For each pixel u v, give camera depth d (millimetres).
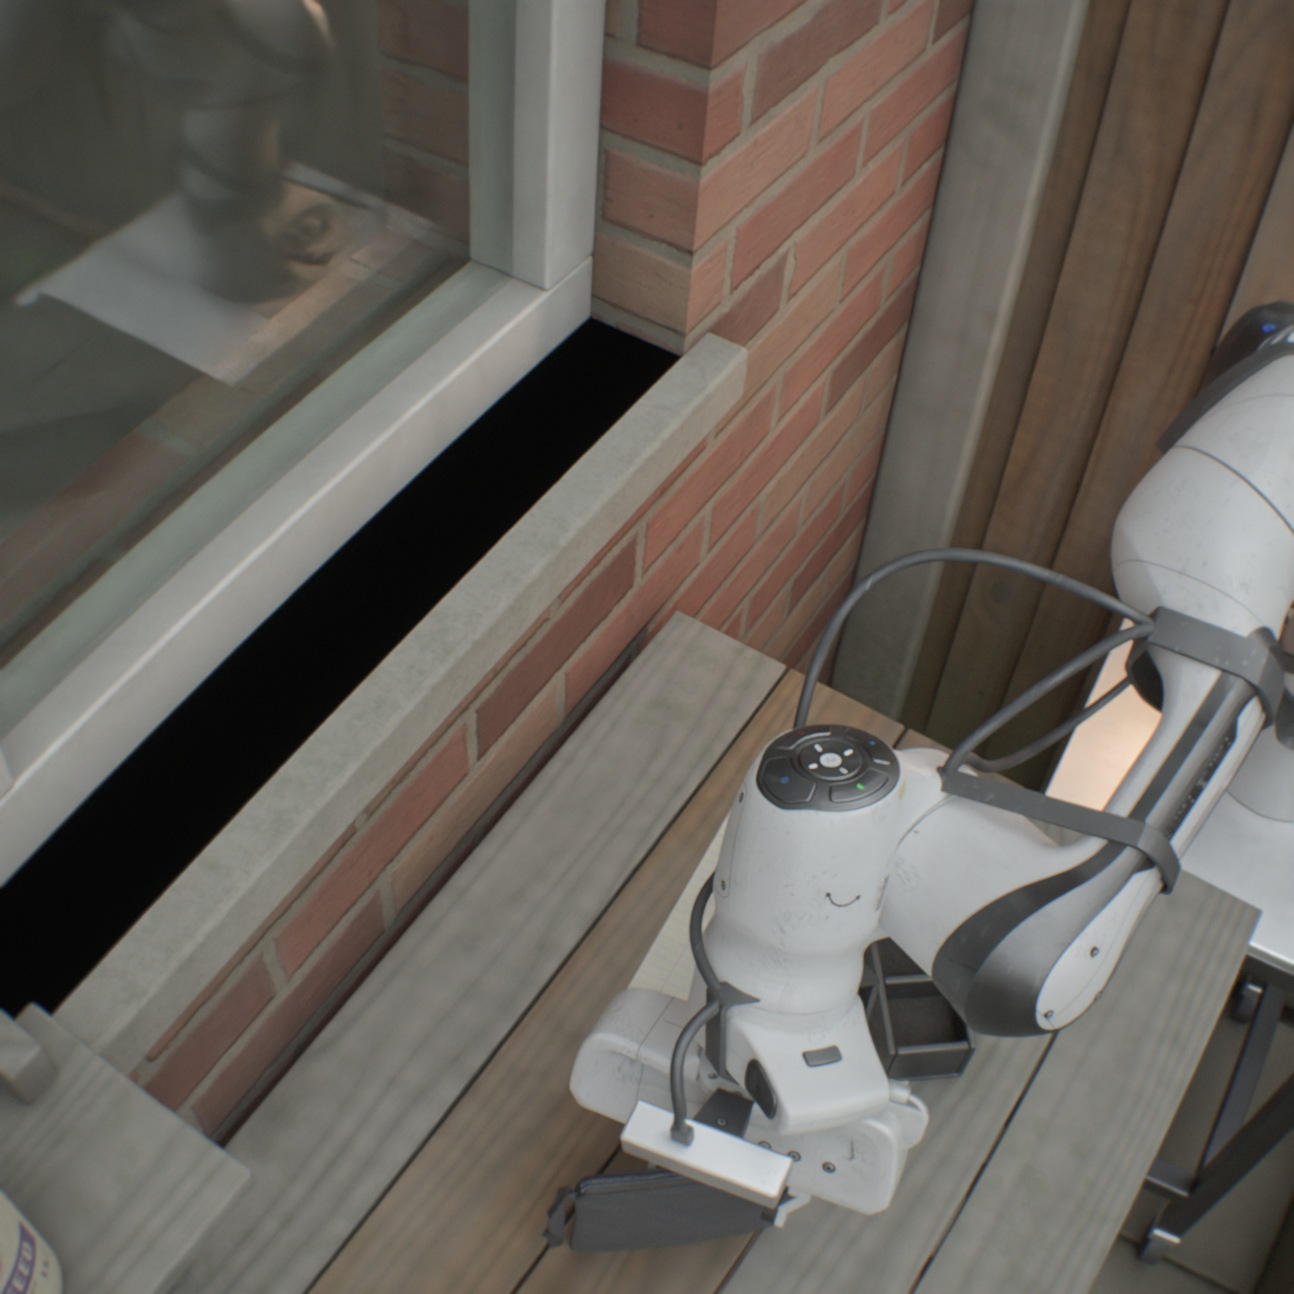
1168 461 850
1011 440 1741
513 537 1025
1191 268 1459
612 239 1113
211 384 1107
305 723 919
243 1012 993
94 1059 709
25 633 948
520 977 1119
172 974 811
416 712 943
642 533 1247
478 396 1079
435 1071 1066
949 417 1714
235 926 854
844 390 1564
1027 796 794
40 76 1857
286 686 936
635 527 1228
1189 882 1203
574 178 1050
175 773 889
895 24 1215
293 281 1853
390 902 1133
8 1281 564
